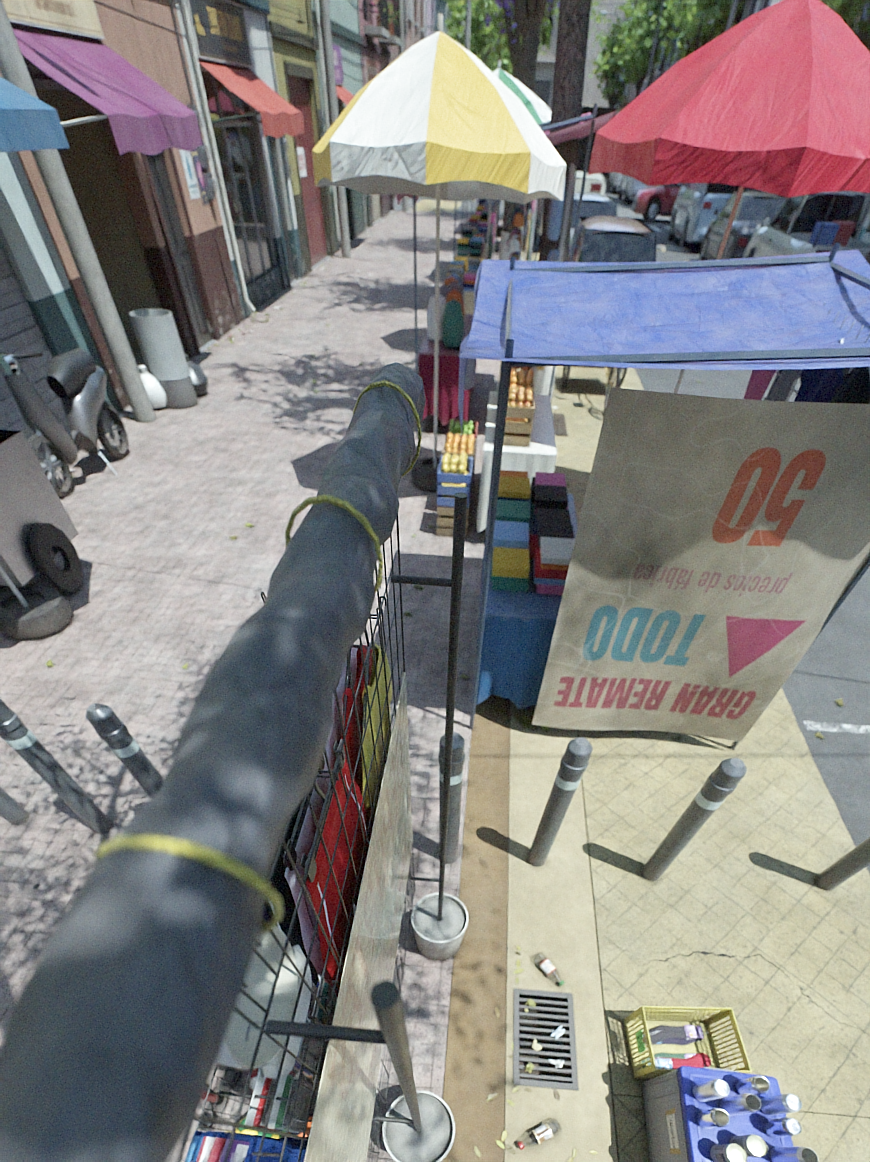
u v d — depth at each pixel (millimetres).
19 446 3723
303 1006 706
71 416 5219
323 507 522
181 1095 240
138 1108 220
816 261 2861
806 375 2649
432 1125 1879
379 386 742
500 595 3016
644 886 2808
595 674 3014
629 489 2214
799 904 2774
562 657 2922
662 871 2733
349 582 478
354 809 1070
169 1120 232
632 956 2569
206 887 282
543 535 3118
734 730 3280
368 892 1048
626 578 2542
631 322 2789
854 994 2493
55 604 3867
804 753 3451
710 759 3390
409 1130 1866
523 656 3116
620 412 1990
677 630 2746
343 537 514
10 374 4548
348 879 1052
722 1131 1765
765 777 3311
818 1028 2392
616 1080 2234
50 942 255
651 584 2554
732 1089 1843
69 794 2606
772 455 2045
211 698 363
